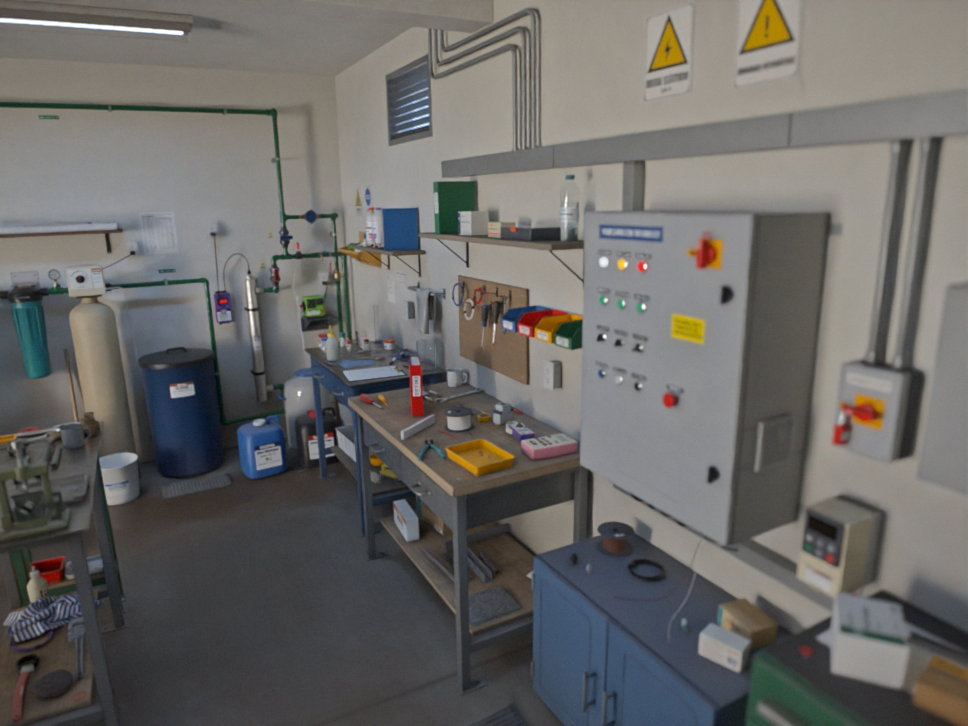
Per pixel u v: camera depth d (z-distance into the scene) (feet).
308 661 8.505
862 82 4.619
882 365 4.658
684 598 6.342
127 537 11.773
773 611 5.962
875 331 4.648
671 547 7.102
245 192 15.105
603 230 6.033
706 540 6.293
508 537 10.206
